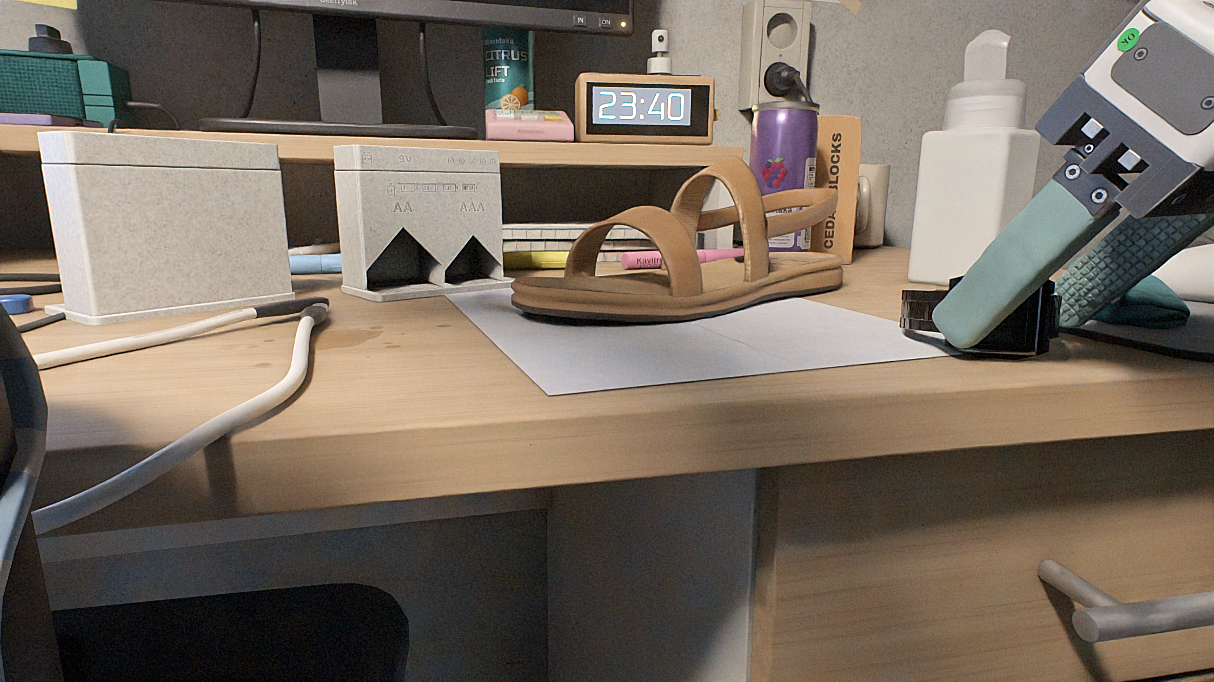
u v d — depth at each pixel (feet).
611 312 1.146
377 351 0.996
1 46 2.298
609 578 1.867
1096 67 0.736
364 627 1.838
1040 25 3.160
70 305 1.197
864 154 3.086
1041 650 1.088
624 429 0.754
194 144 1.243
